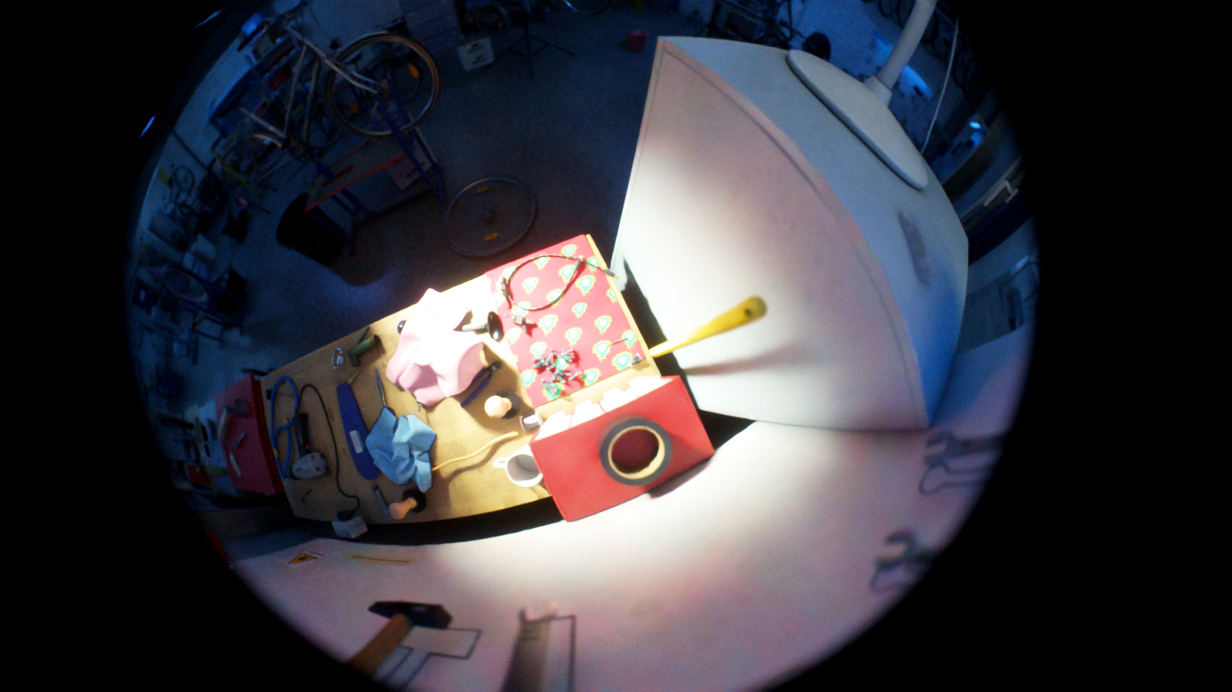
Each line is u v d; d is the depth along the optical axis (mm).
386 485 485
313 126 2695
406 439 506
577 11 2052
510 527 615
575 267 712
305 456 429
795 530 118
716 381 514
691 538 191
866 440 151
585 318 671
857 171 179
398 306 1569
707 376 550
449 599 143
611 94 2385
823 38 1683
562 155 2029
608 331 658
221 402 438
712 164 311
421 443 543
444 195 1903
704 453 367
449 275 1650
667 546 194
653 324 786
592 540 259
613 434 346
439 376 542
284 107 2331
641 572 164
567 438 385
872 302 154
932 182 206
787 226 236
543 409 591
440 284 1627
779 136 198
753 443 330
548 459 371
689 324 556
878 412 147
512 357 638
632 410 401
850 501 100
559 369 602
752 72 239
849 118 202
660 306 682
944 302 120
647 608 107
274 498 708
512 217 1808
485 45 2514
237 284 1506
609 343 647
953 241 155
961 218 236
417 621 70
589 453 375
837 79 223
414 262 1689
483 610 128
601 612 116
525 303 687
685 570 143
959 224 174
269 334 1438
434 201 1885
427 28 2712
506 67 2697
